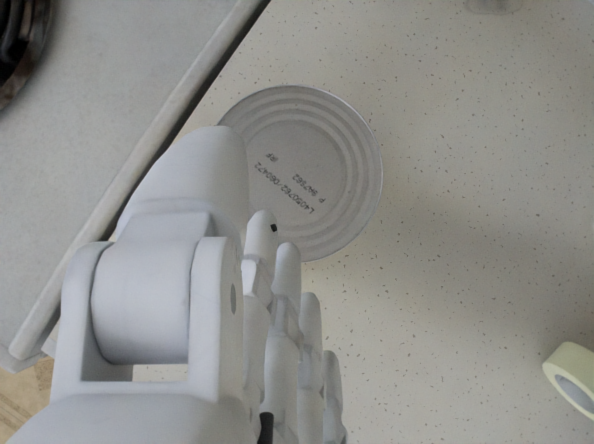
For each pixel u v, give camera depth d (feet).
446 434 0.953
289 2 1.005
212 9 0.991
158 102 0.967
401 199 0.987
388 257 0.975
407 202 0.987
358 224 0.640
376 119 0.997
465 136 1.009
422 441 0.948
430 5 1.029
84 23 0.969
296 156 0.641
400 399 0.952
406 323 0.966
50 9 0.942
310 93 0.651
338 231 0.639
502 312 0.983
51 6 0.944
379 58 1.009
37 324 0.904
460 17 1.032
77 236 0.926
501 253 0.993
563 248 1.005
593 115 1.037
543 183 1.014
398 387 0.954
